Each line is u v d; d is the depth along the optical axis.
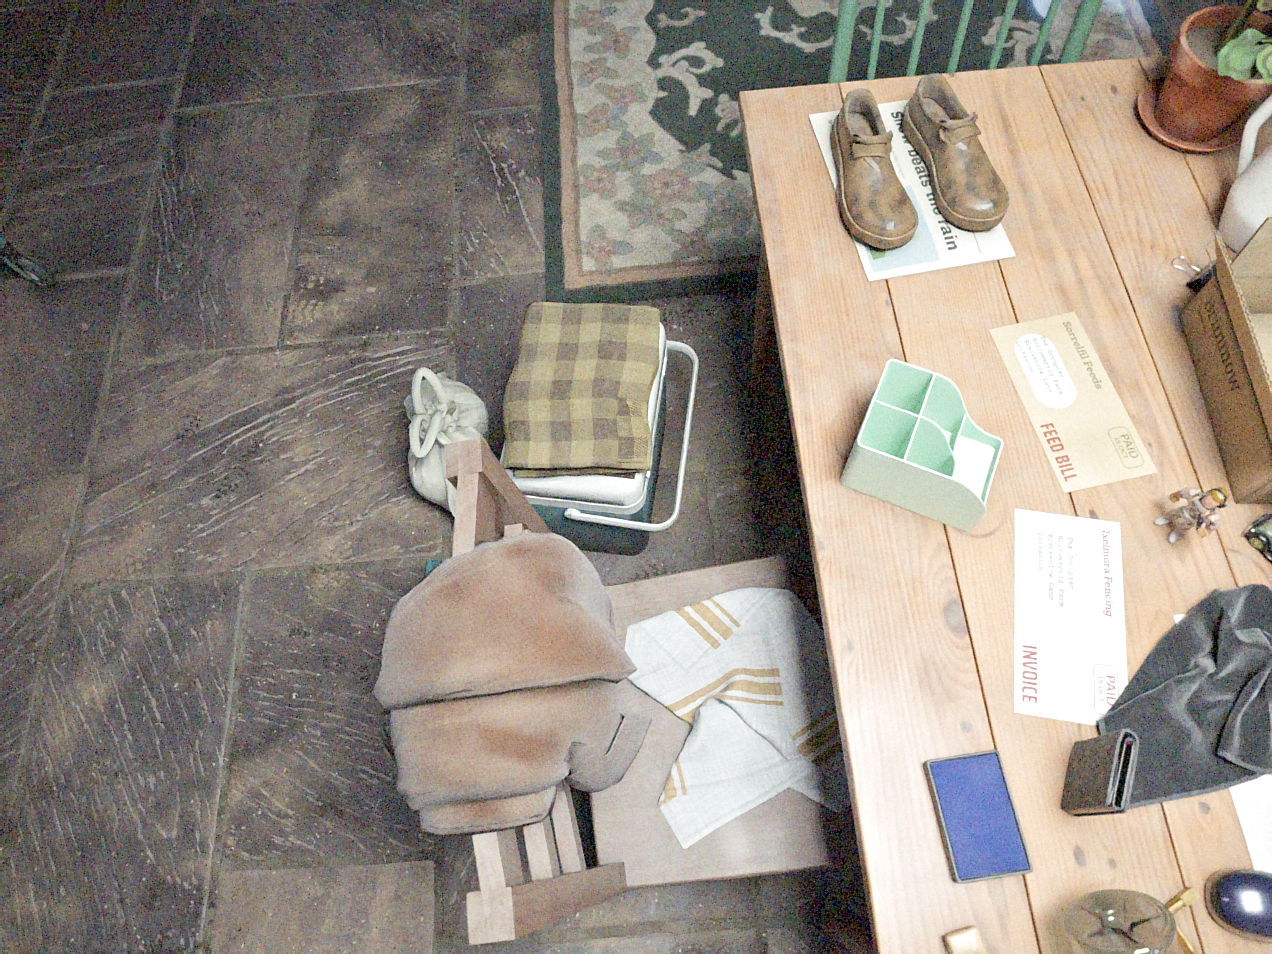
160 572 1.743
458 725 0.597
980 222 1.007
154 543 1.772
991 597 0.852
